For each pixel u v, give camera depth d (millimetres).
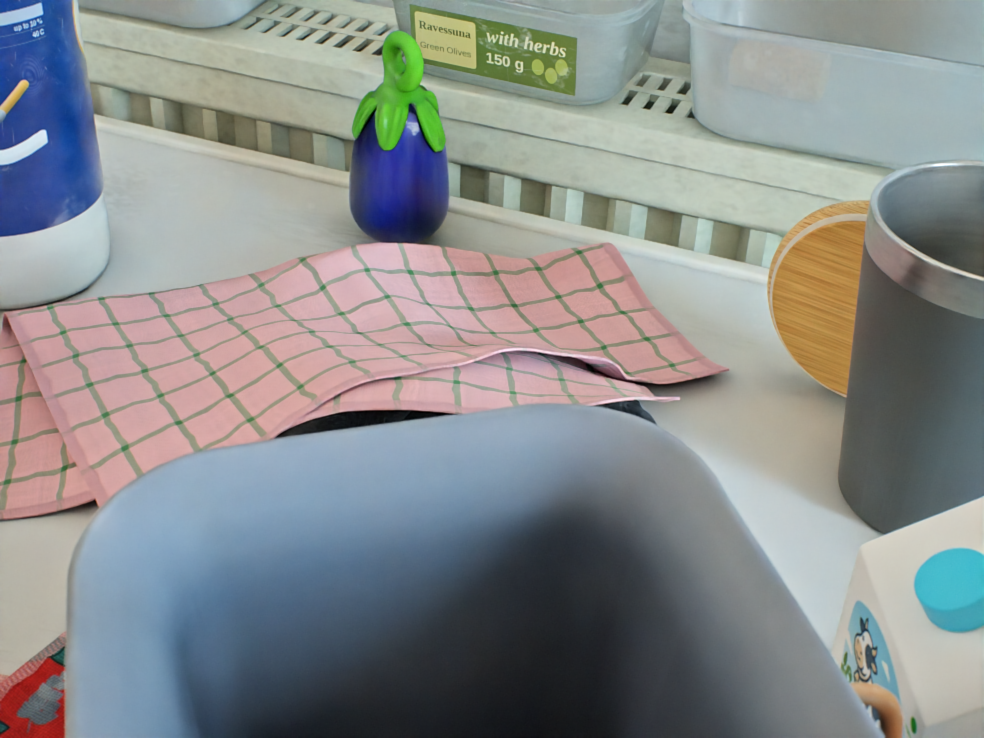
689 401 539
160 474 277
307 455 287
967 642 314
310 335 514
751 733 247
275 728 310
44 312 547
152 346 530
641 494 292
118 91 735
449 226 647
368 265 571
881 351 438
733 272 617
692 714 268
